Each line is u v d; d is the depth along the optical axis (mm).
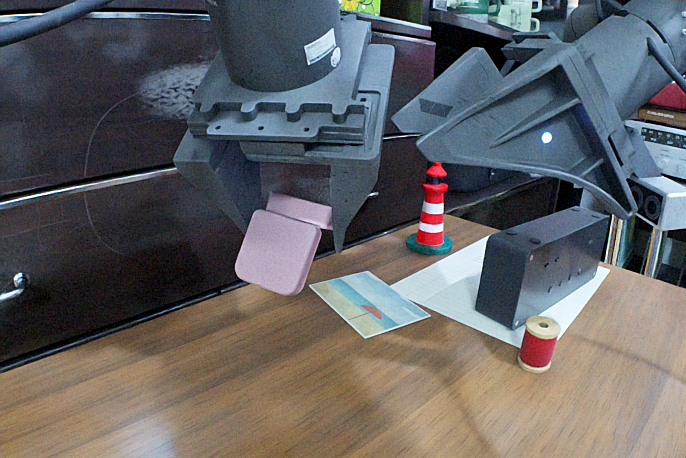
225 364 309
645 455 223
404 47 611
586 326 369
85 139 343
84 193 356
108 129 356
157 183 407
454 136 204
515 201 1034
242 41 163
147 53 359
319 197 577
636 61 204
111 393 267
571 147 207
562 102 186
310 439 246
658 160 967
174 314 369
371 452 238
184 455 226
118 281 403
